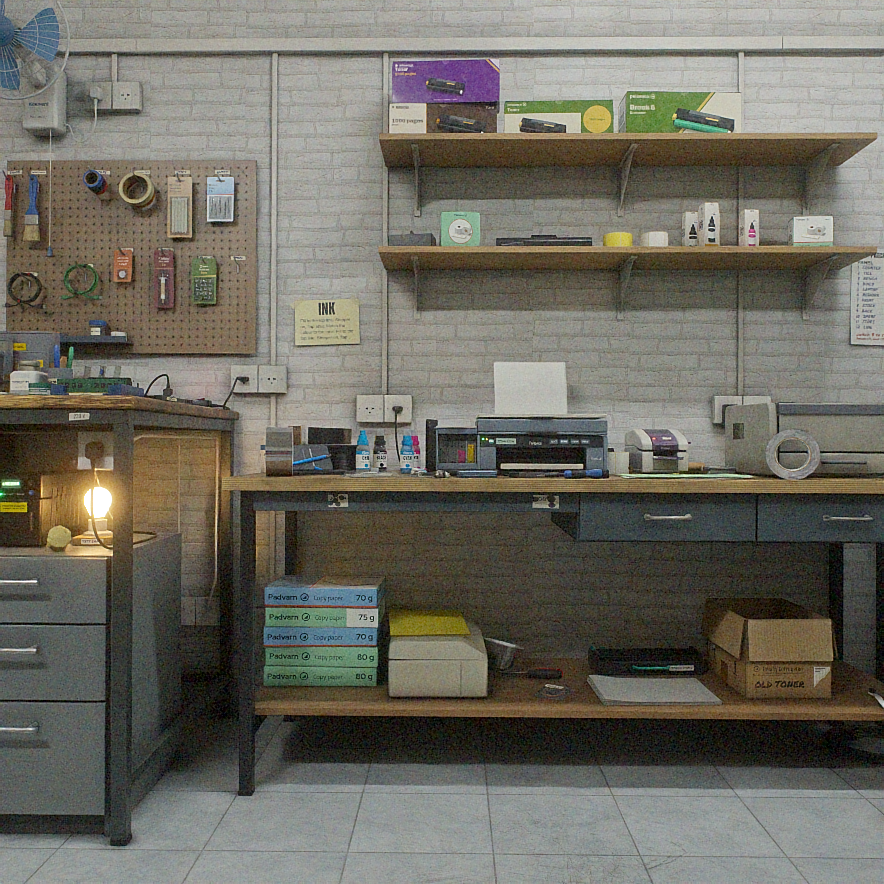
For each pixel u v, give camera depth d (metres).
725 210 2.653
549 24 2.665
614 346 2.656
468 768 2.220
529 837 1.831
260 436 2.673
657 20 2.660
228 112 2.680
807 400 2.646
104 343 2.636
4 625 1.812
